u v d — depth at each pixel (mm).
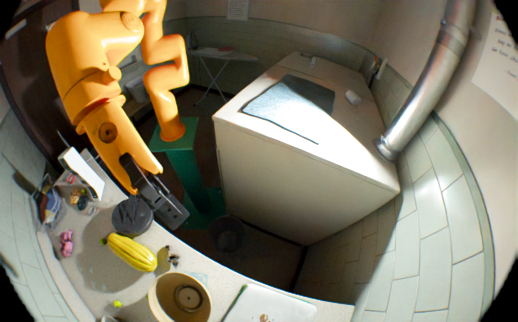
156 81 451
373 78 950
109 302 209
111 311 190
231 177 782
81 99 91
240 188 825
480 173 115
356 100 712
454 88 222
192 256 399
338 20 1239
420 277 175
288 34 1586
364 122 644
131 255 294
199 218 1296
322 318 288
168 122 590
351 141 536
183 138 668
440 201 229
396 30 635
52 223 267
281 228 1009
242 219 1204
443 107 281
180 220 169
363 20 1107
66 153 280
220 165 747
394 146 457
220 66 2260
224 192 958
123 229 352
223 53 1739
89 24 75
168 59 453
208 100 2543
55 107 700
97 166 531
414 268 212
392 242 355
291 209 762
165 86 484
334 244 757
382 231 436
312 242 999
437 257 160
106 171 1423
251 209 970
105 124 114
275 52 1813
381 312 210
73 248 269
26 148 344
